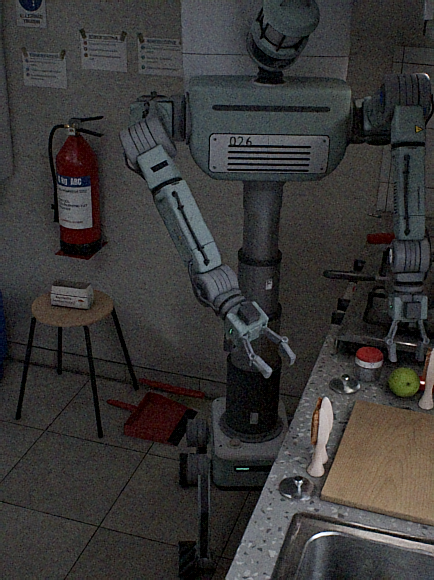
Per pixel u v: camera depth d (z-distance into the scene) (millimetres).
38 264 3396
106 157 3088
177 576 2523
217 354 3314
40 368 3583
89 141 3081
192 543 2500
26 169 3218
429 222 2749
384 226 2706
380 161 2777
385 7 2561
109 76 2945
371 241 2564
